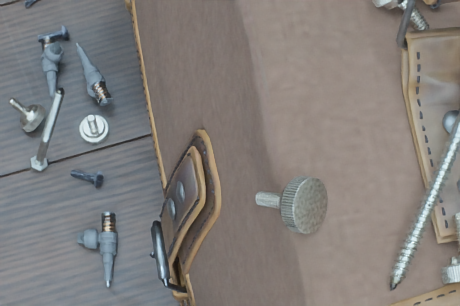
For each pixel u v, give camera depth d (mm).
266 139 400
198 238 503
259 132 409
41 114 723
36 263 703
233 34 432
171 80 527
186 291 602
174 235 527
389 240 388
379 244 387
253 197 430
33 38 762
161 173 569
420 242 390
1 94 746
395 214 392
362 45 410
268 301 428
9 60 755
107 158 730
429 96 398
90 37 762
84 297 695
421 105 397
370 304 380
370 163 395
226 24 440
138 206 718
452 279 369
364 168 394
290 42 407
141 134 736
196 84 490
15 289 697
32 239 709
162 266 584
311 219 380
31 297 695
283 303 410
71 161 729
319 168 392
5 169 726
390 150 397
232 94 446
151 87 574
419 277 385
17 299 694
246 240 443
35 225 712
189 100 502
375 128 399
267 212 413
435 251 389
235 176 450
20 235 710
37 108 726
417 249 389
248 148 431
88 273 701
